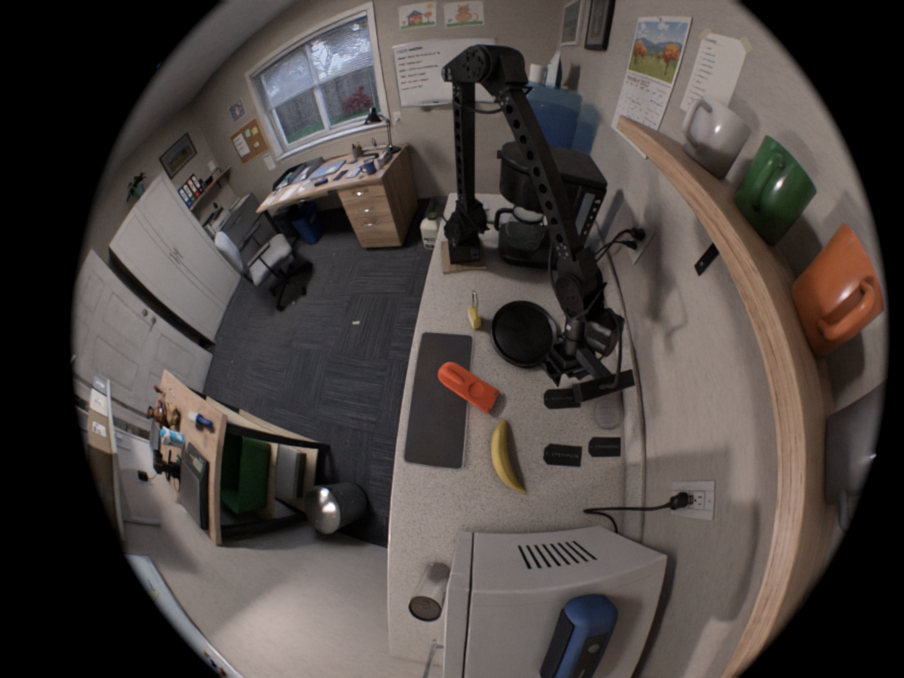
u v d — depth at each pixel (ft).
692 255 1.033
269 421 4.251
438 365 1.907
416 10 1.836
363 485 3.898
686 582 0.512
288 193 4.495
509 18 2.118
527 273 2.340
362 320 5.513
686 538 0.704
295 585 1.171
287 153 4.749
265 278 4.462
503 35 2.563
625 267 1.914
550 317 2.040
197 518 0.774
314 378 4.825
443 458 1.599
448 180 6.583
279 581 1.070
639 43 0.687
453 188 6.852
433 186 6.786
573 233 1.100
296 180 4.822
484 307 2.156
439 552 1.287
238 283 6.055
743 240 0.286
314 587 1.319
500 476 1.486
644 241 1.555
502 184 1.734
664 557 0.588
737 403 0.657
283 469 3.280
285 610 0.711
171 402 1.443
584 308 1.201
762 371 0.518
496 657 0.421
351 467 4.037
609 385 1.071
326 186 4.335
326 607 1.084
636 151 1.430
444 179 6.550
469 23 2.292
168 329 2.683
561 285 1.243
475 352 1.969
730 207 0.368
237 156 3.902
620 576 0.586
